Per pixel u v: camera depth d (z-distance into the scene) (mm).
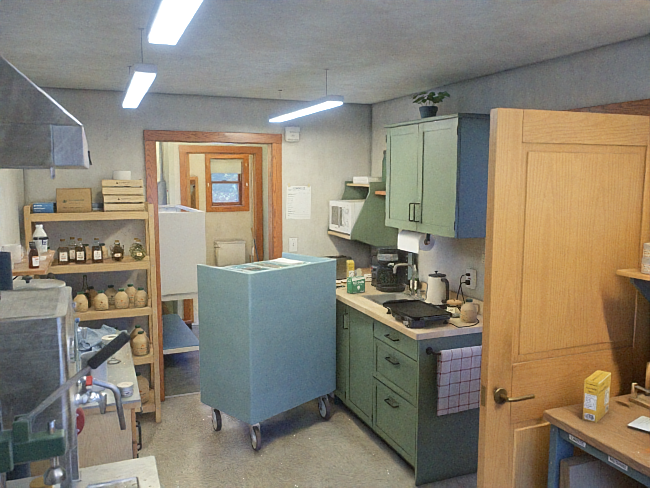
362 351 3925
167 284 5068
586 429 2010
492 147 2094
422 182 3509
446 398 3207
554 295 2261
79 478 1748
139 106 4232
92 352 2526
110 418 2348
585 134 2223
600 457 1965
